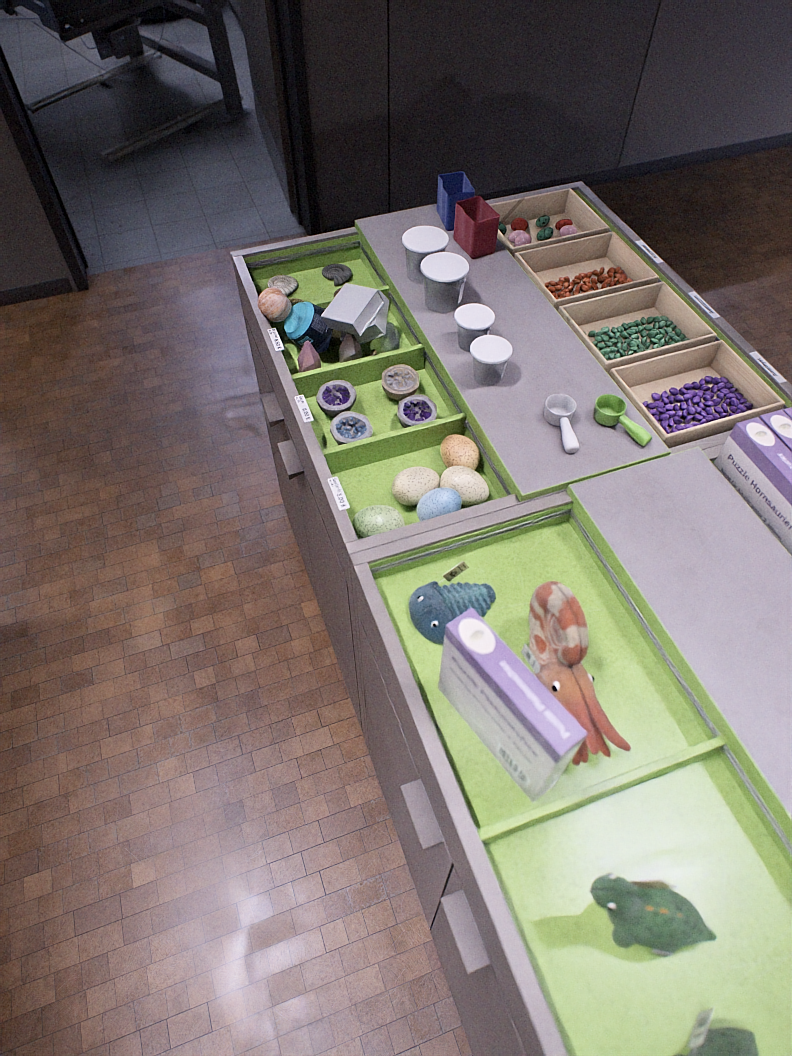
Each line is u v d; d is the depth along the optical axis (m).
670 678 0.996
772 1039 0.753
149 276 3.032
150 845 1.662
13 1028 1.453
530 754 0.820
